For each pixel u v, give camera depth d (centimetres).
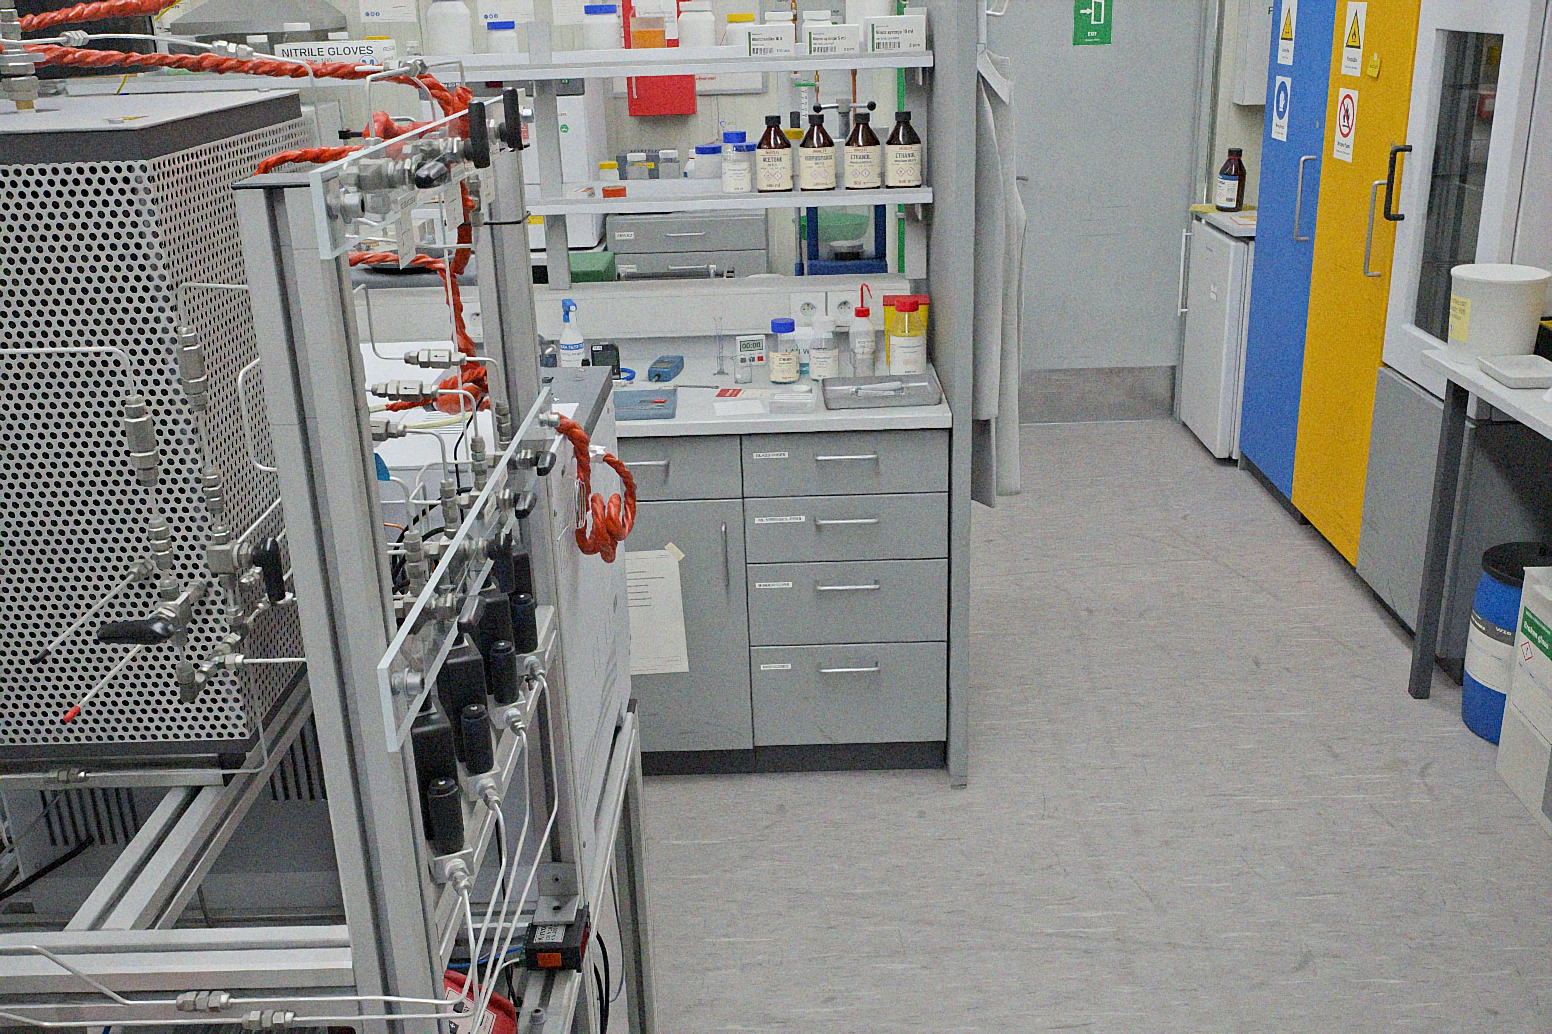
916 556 325.0
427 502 122.9
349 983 95.7
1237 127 566.8
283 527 121.3
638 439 316.2
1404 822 322.2
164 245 106.0
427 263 142.6
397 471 152.3
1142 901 298.0
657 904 302.4
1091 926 290.7
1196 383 575.9
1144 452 575.1
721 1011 270.3
